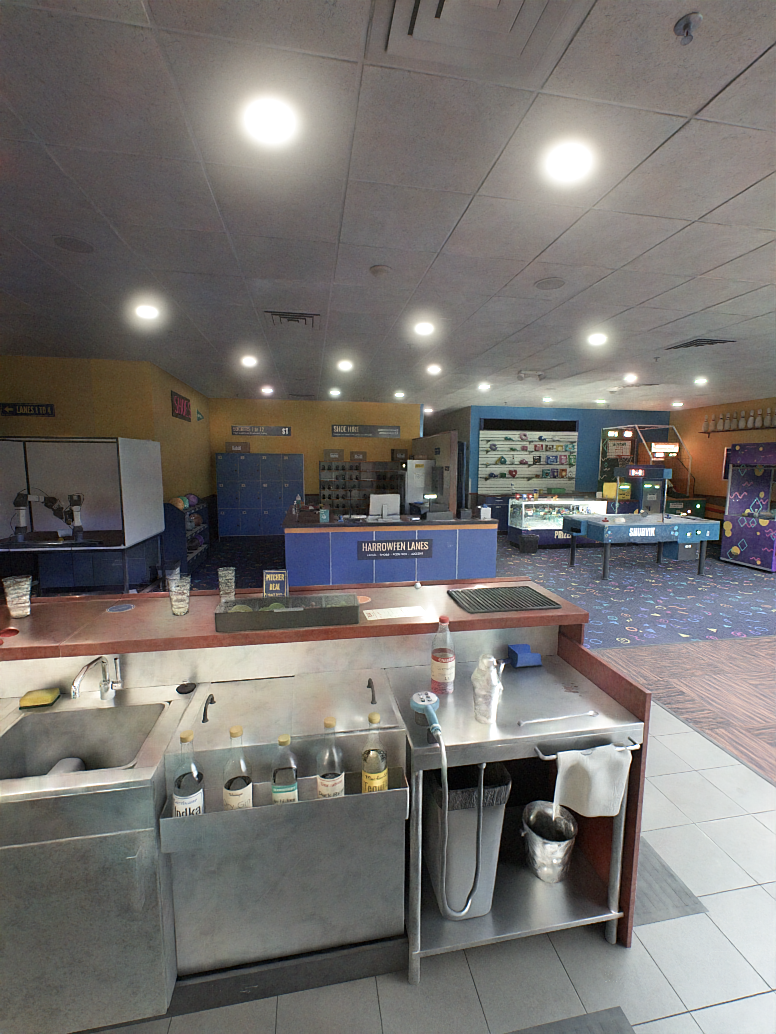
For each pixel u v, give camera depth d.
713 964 1.475
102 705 1.505
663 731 2.755
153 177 2.016
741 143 1.779
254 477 8.977
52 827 1.133
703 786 2.288
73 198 2.181
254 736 1.346
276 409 9.363
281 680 1.690
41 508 5.242
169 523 6.083
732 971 1.455
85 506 5.316
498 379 6.926
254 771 1.311
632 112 1.625
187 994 1.327
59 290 3.374
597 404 9.847
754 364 5.763
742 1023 1.320
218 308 3.756
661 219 2.342
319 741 1.336
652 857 1.869
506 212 2.284
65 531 4.920
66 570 5.448
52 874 1.147
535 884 1.624
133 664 1.611
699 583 6.142
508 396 8.722
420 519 5.743
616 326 4.188
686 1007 1.358
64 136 1.762
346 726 1.384
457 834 1.427
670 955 1.502
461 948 1.424
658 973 1.448
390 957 1.438
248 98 1.572
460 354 5.323
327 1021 1.320
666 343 4.775
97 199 2.190
